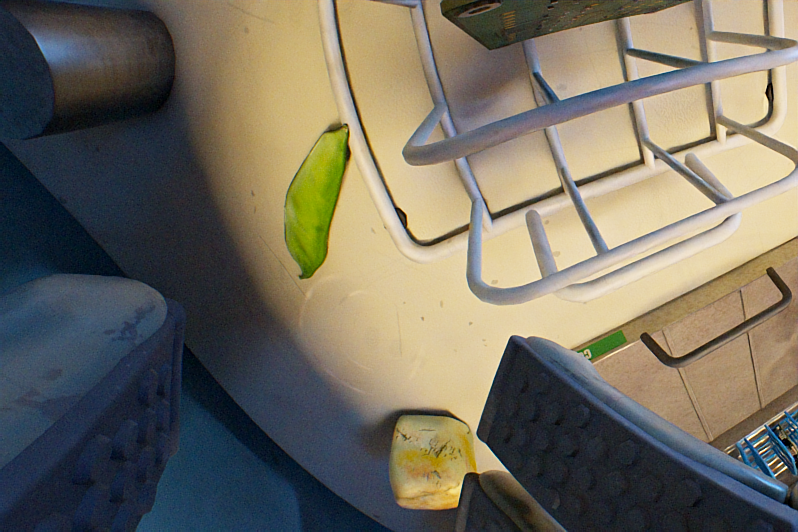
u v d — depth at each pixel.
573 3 0.062
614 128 0.168
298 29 0.058
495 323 0.166
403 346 0.136
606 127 0.166
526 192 0.154
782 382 0.360
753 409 0.351
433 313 0.143
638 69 0.163
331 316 0.104
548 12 0.067
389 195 0.114
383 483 0.137
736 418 0.340
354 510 0.135
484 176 0.139
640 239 0.104
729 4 0.174
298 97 0.070
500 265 0.158
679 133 0.190
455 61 0.114
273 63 0.053
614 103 0.083
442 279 0.141
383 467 0.136
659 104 0.177
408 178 0.118
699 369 0.276
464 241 0.136
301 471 0.094
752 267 0.254
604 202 0.181
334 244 0.100
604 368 0.220
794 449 0.592
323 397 0.103
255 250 0.064
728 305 0.264
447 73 0.114
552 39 0.135
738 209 0.119
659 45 0.164
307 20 0.061
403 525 0.151
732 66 0.097
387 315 0.126
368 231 0.111
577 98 0.078
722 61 0.096
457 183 0.133
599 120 0.162
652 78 0.087
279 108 0.063
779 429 0.645
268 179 0.066
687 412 0.290
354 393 0.118
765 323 0.300
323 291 0.099
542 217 0.155
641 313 0.223
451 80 0.116
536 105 0.142
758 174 0.233
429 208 0.128
